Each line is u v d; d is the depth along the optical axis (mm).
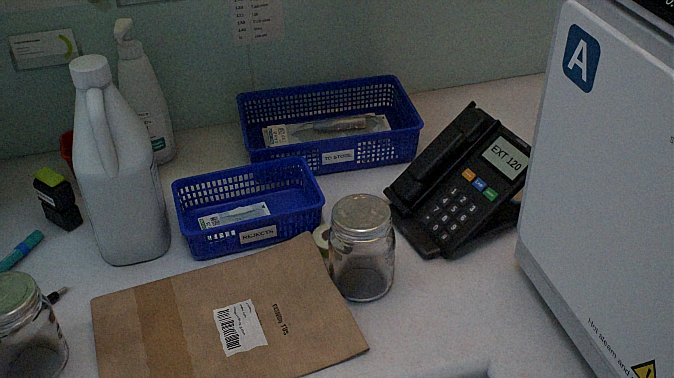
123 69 986
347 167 1048
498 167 894
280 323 808
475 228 877
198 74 1107
